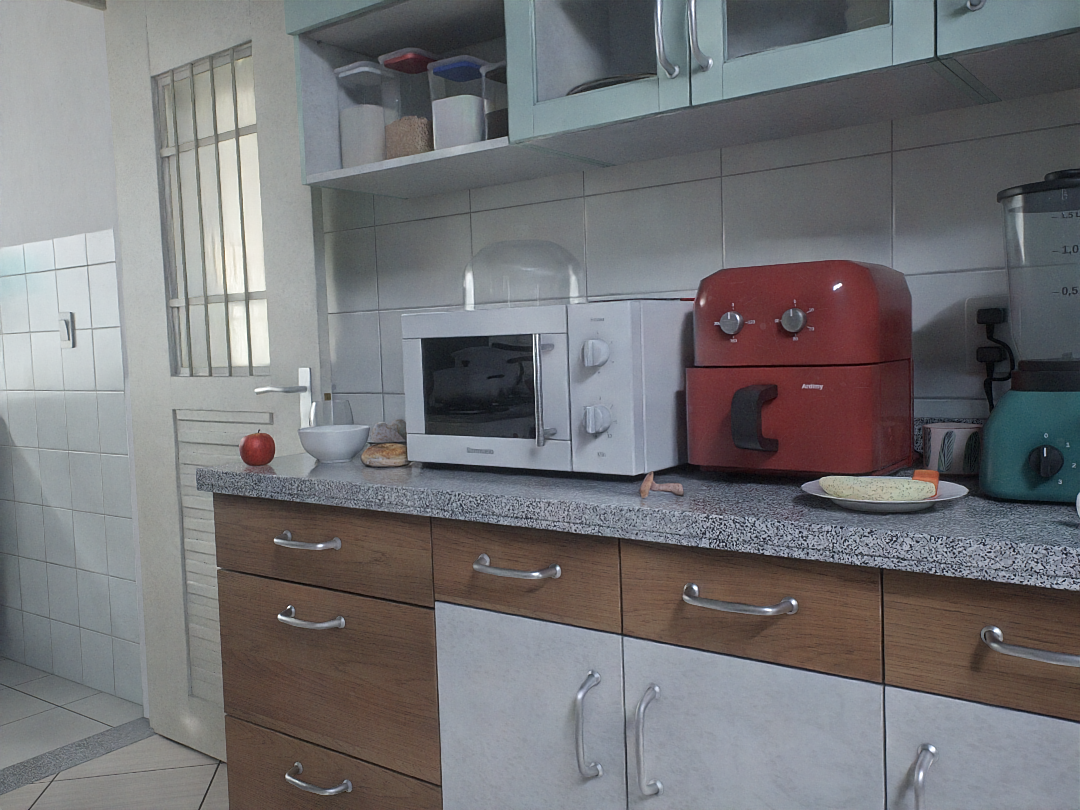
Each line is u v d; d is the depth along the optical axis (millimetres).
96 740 2760
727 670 1167
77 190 3020
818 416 1261
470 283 2084
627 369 1360
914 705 1036
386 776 1549
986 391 1429
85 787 2470
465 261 2088
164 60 2489
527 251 1985
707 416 1358
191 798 2384
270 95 2227
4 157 3279
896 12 1212
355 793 1598
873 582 1052
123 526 3008
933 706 1024
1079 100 1379
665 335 1433
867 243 1569
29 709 3031
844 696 1081
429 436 1603
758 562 1131
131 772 2548
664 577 1210
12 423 3392
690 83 1394
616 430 1379
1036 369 1152
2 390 3417
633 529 1198
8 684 3270
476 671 1415
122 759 2629
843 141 1580
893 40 1217
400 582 1497
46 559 3319
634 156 1755
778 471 1353
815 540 1056
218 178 2389
